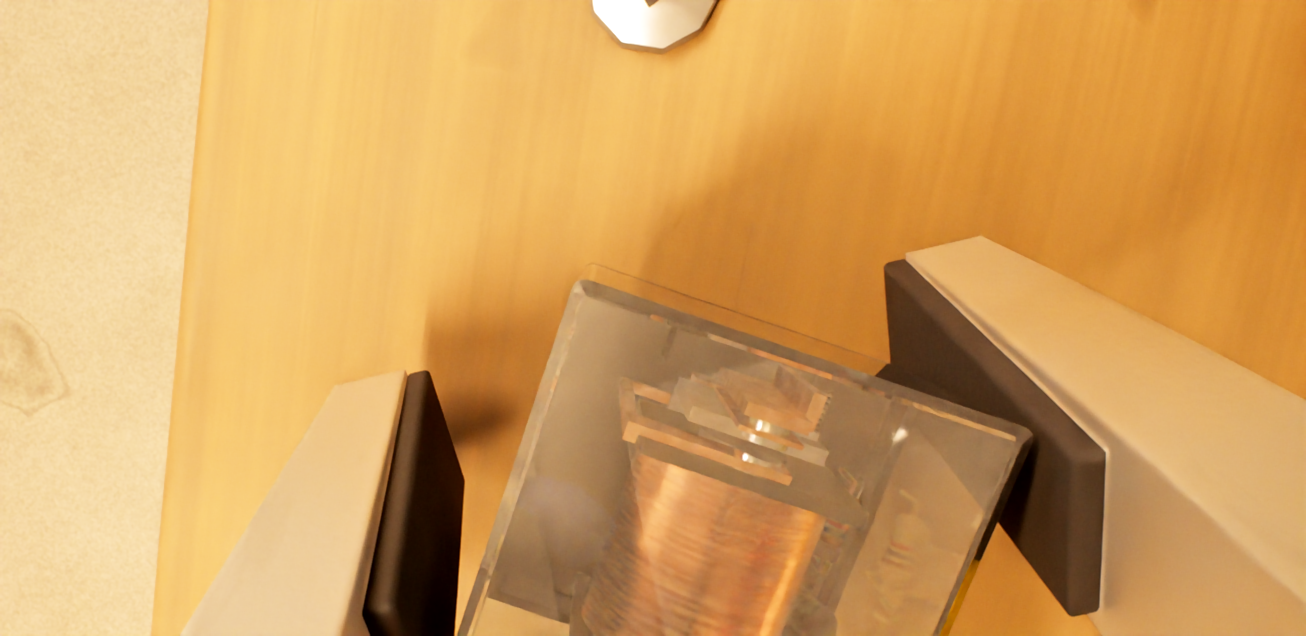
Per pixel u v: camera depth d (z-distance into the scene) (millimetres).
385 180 93
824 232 92
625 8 87
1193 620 51
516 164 92
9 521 1033
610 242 93
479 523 98
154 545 1032
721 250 93
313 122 92
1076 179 91
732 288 93
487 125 91
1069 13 88
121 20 937
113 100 951
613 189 92
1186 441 53
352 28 90
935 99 90
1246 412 54
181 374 97
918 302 77
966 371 70
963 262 80
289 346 96
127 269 980
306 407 97
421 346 95
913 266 83
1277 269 91
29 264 983
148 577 1038
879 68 89
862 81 90
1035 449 61
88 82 949
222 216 94
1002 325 69
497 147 92
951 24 89
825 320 94
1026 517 65
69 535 1033
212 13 91
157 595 102
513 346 95
